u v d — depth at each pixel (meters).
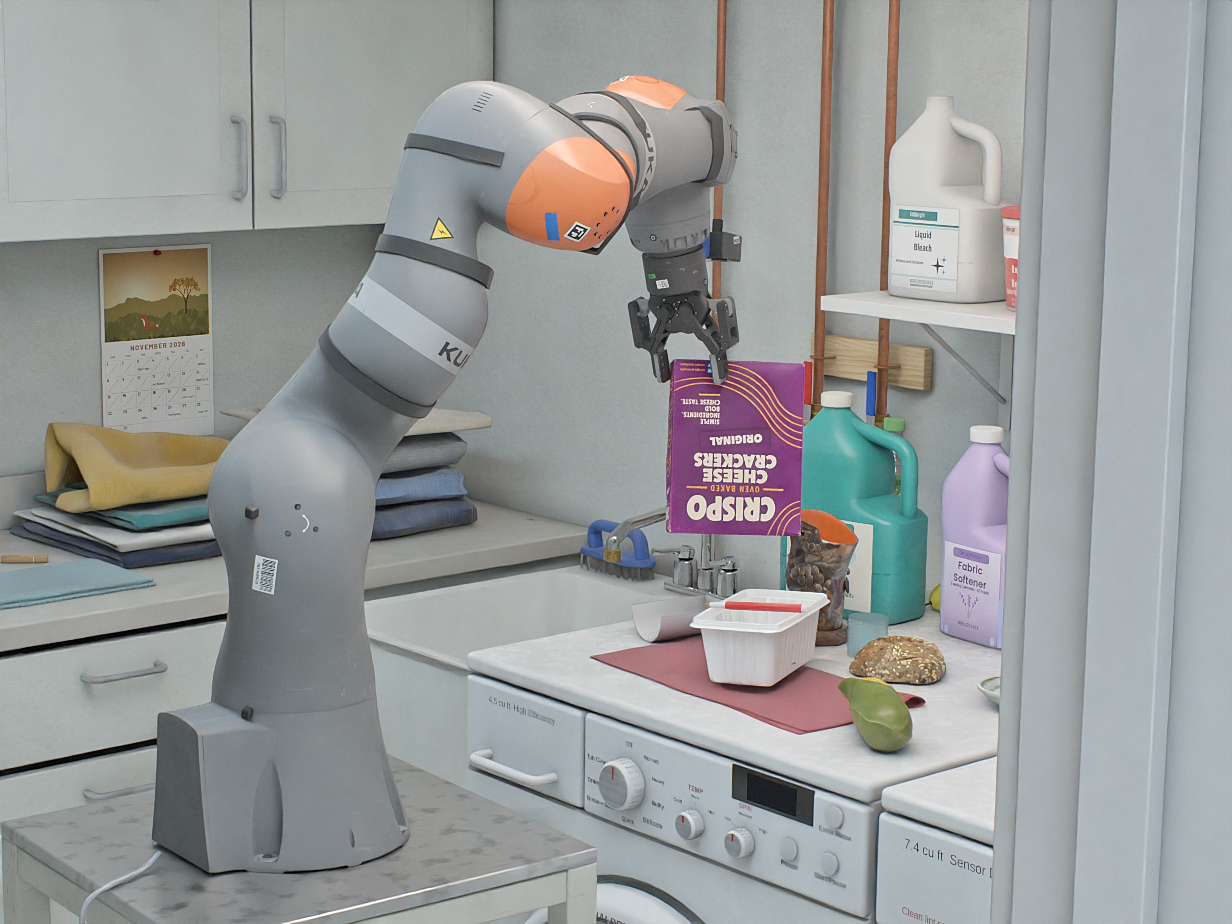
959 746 2.615
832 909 2.547
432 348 2.427
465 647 3.866
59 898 2.482
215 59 3.819
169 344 4.212
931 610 3.235
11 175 3.618
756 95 3.707
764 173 3.712
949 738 2.645
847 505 3.152
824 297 3.225
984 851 2.367
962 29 3.383
